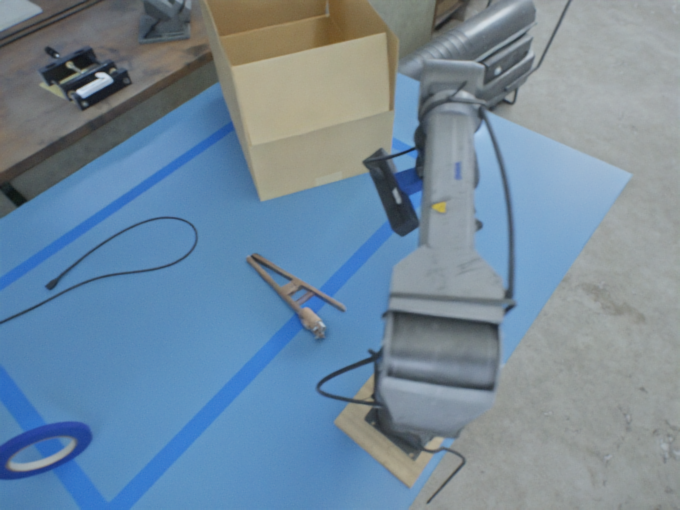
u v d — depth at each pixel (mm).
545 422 1602
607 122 2476
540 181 1004
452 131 423
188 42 1255
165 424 732
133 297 869
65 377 783
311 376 769
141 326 833
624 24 3009
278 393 754
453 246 357
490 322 332
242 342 809
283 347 800
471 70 448
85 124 1074
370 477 678
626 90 2624
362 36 964
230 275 890
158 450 710
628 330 1788
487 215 954
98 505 670
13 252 940
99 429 731
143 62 1206
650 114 2500
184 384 769
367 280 873
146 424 733
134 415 742
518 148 1065
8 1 1386
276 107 848
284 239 936
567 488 1484
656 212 2115
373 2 2151
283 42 1158
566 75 2724
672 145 2359
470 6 3209
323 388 757
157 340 816
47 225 978
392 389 338
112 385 772
